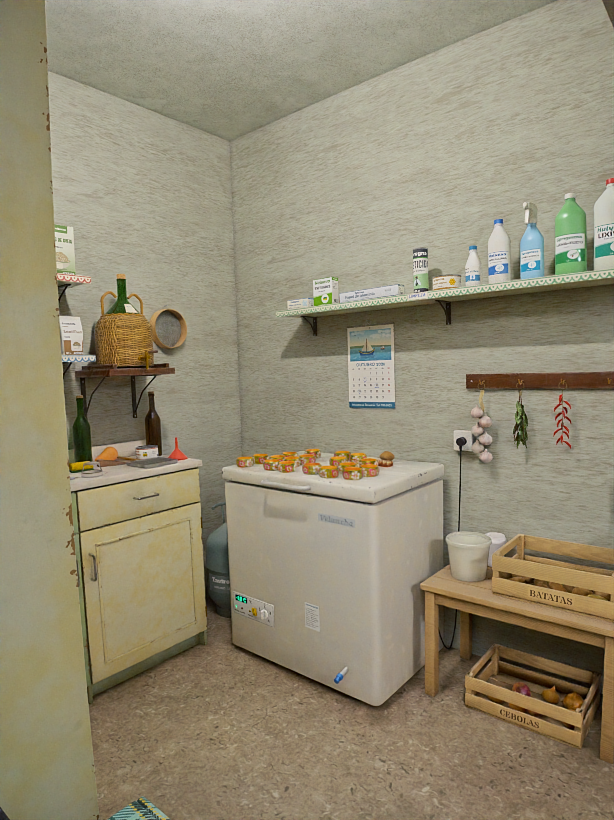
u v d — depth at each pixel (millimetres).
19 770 623
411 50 2185
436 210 2257
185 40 2068
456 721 1864
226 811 1499
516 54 1987
